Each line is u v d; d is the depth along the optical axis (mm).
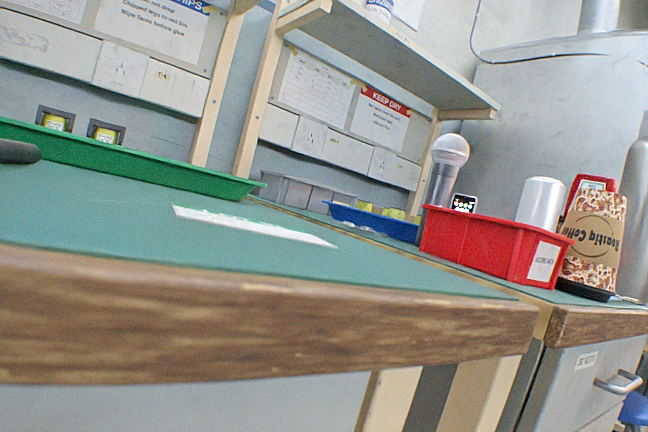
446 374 426
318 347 126
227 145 857
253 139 826
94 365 87
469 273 326
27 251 81
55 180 207
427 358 163
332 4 680
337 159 969
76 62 614
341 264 181
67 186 196
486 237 367
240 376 111
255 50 846
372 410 229
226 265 118
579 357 362
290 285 118
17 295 75
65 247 90
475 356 187
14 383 77
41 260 78
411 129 1109
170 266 107
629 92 837
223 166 861
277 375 119
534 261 341
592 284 367
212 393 134
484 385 322
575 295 382
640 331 421
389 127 1059
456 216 402
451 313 166
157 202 235
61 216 121
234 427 142
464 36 1223
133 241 116
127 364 91
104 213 149
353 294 132
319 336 125
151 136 763
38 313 78
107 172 361
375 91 1006
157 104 716
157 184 393
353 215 639
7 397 96
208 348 103
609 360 445
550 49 1021
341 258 202
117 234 119
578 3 1637
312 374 128
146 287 91
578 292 374
